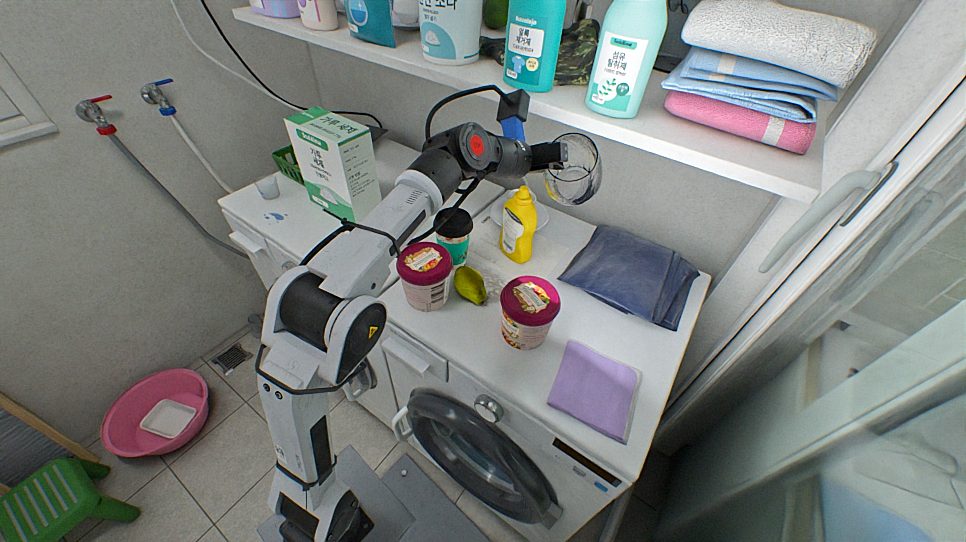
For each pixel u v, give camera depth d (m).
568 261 0.940
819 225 0.719
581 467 0.678
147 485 1.285
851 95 0.620
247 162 1.440
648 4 0.449
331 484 0.437
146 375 1.474
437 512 1.266
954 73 0.507
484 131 0.469
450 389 0.851
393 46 0.722
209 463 1.345
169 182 1.253
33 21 0.871
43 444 1.200
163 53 1.095
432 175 0.412
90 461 1.244
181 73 1.151
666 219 1.003
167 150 1.209
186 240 1.380
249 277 1.669
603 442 0.633
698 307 0.855
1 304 1.038
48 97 0.945
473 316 0.806
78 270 1.152
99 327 1.267
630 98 0.521
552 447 0.700
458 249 0.844
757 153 0.490
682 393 1.176
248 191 1.081
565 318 0.814
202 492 1.280
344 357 0.329
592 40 0.746
